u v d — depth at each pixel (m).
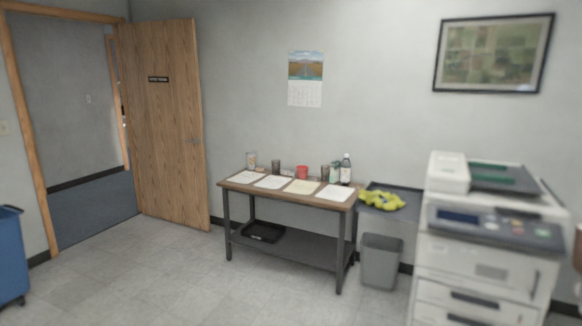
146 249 2.942
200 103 2.900
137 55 3.057
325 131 2.596
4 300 2.086
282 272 2.619
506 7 1.898
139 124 3.287
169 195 3.360
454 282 1.659
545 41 1.848
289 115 2.701
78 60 4.333
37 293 2.365
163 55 2.916
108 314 2.167
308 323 2.097
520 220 1.448
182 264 2.721
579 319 2.136
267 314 2.173
